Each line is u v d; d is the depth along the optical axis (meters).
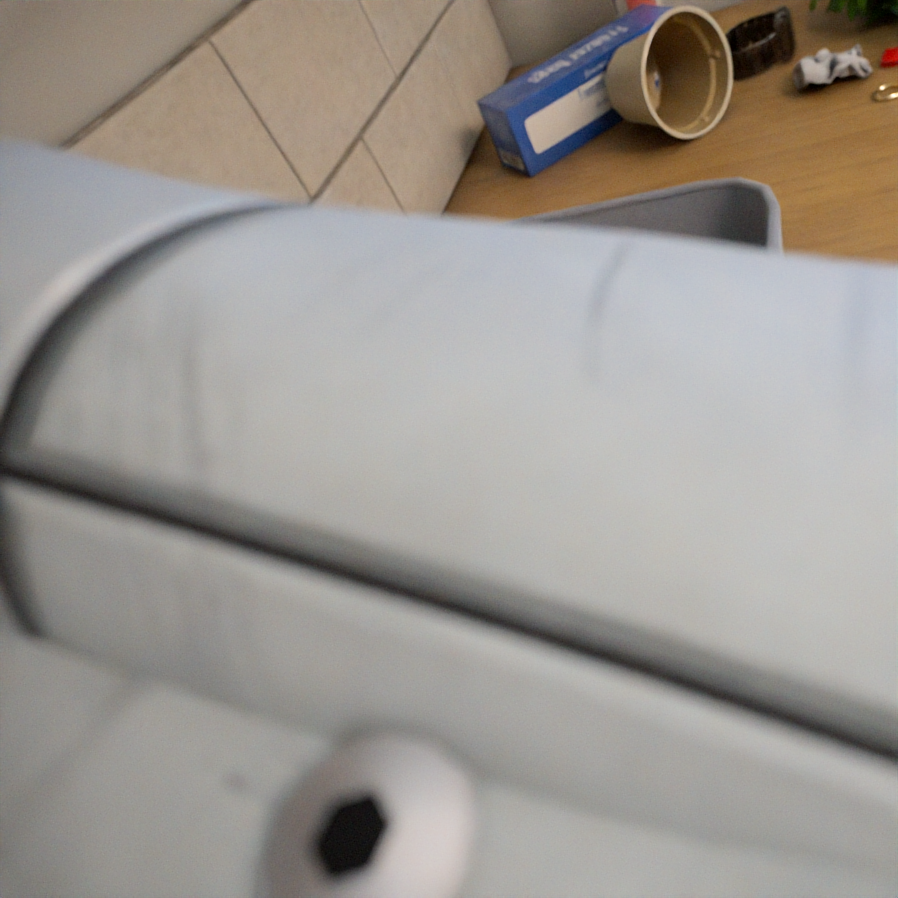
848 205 0.568
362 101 0.640
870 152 0.609
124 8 0.454
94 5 0.437
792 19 0.833
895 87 0.667
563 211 0.458
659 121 0.683
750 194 0.423
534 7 0.934
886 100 0.656
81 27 0.427
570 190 0.709
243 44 0.522
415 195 0.696
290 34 0.569
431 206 0.720
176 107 0.461
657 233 0.457
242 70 0.516
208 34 0.501
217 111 0.490
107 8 0.444
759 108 0.716
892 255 0.513
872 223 0.544
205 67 0.487
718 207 0.441
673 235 0.457
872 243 0.528
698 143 0.703
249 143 0.510
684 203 0.444
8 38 0.391
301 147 0.558
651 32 0.658
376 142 0.649
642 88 0.668
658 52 0.746
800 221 0.571
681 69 0.743
